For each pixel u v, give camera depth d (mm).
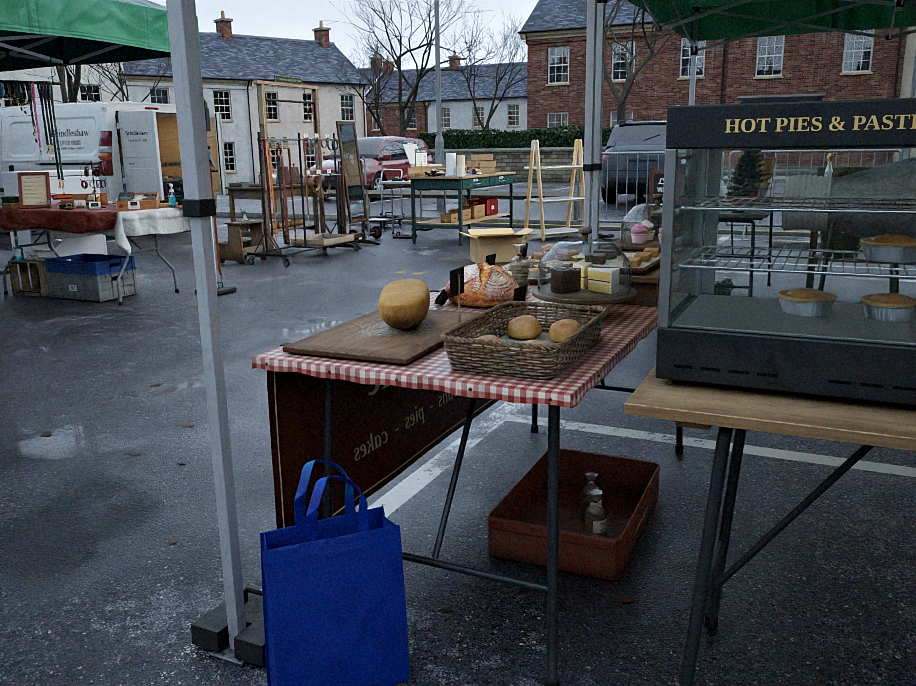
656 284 2277
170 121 12024
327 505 1982
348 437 2219
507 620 2063
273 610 1664
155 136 10408
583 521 2590
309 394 2030
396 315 1880
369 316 2130
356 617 1745
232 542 1882
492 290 2276
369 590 1748
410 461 2560
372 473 2355
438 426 2729
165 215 6510
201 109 1665
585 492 2592
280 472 1950
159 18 6050
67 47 7059
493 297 2276
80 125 10637
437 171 10341
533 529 2293
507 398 1550
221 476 1837
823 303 1552
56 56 7132
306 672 1713
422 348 1782
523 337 1872
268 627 1778
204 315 1752
